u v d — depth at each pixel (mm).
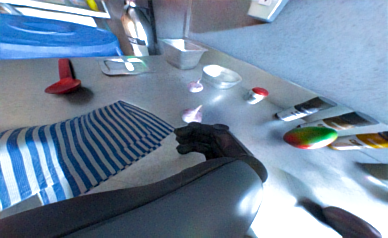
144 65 366
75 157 135
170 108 242
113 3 765
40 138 137
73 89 194
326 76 248
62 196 110
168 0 426
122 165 141
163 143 178
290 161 207
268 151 213
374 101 222
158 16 521
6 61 239
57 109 182
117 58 348
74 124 163
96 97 219
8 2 654
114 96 232
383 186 211
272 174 180
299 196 163
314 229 138
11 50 375
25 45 373
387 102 212
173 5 424
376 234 117
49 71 246
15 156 120
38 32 450
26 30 437
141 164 149
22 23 466
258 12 237
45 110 176
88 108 196
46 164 125
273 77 316
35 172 118
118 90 249
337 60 224
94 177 127
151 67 353
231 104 308
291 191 166
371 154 265
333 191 181
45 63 263
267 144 226
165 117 220
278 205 149
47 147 137
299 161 211
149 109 227
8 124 150
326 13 200
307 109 232
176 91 296
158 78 326
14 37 390
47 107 181
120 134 170
